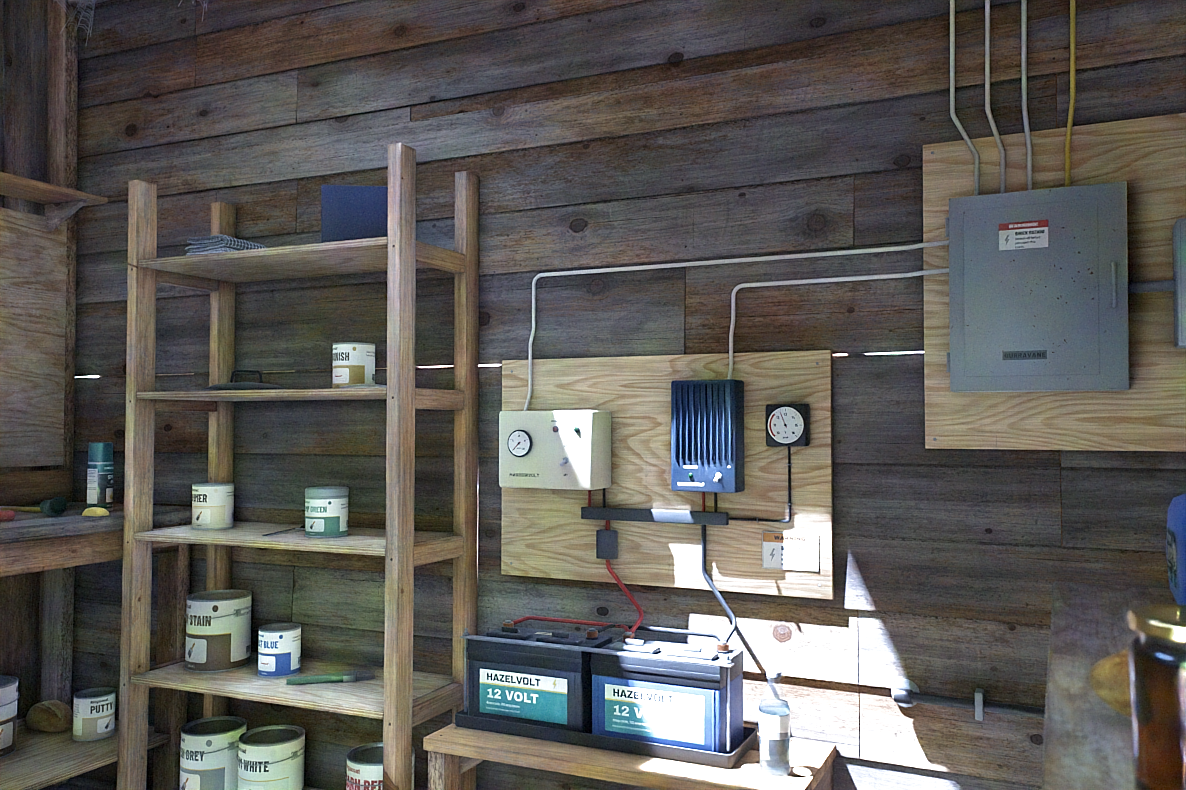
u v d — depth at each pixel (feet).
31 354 10.345
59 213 10.445
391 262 7.684
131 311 8.877
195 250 9.063
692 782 6.492
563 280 8.357
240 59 9.967
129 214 8.921
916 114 7.170
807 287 7.463
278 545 8.091
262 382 8.943
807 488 7.350
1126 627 3.764
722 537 7.618
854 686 7.244
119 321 10.608
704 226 7.822
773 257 7.531
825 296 7.401
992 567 6.864
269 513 9.661
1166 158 6.436
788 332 7.504
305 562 9.427
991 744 6.834
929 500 7.048
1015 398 6.766
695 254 7.837
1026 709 6.619
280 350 9.640
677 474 7.550
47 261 10.522
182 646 9.700
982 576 6.886
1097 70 6.692
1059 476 6.710
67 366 10.750
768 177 7.606
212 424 9.696
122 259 10.618
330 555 9.307
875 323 7.233
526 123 8.542
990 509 6.875
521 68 8.578
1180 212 6.394
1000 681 6.813
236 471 9.852
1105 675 2.538
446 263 8.250
